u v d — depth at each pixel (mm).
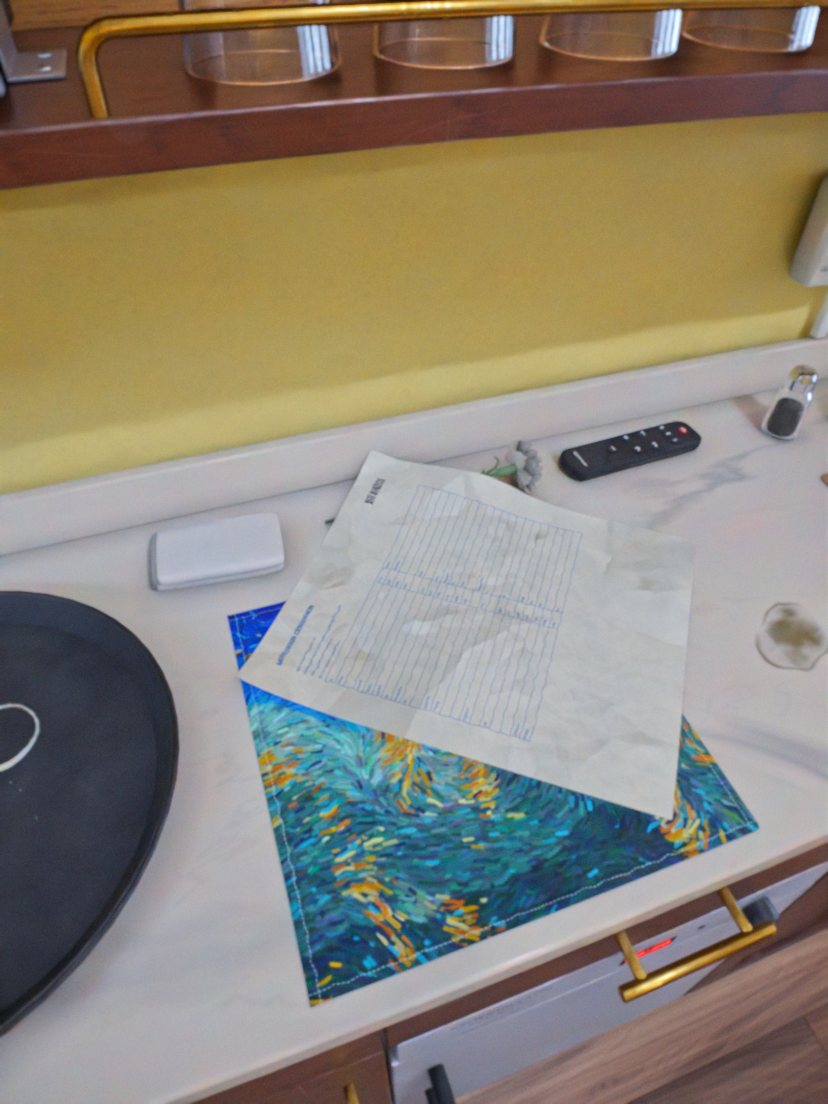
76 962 400
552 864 467
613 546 676
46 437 624
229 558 627
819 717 548
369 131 316
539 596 630
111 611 614
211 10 272
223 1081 385
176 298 580
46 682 557
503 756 521
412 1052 605
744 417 830
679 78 347
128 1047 392
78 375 596
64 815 482
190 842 475
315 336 646
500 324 706
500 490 703
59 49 377
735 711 551
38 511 638
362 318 650
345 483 737
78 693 550
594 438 796
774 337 851
